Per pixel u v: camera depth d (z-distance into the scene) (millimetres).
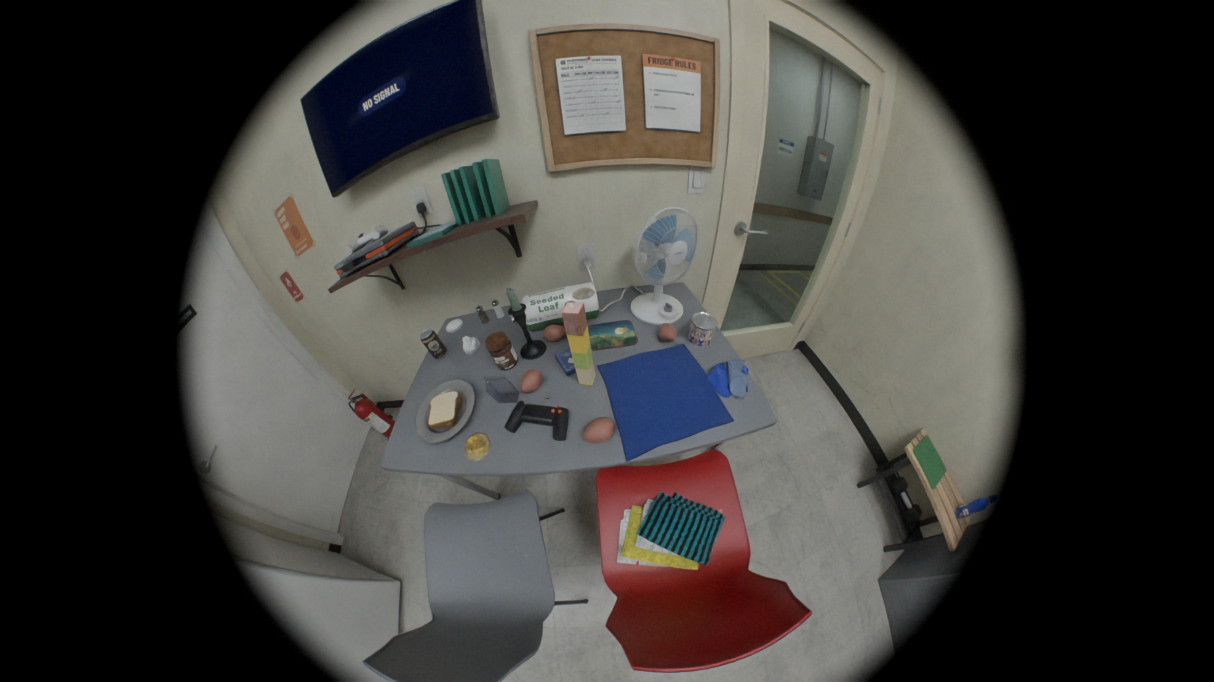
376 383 1238
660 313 801
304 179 321
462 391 636
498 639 279
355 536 707
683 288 975
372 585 425
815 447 1000
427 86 290
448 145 489
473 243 764
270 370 527
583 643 509
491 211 561
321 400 895
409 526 845
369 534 747
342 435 1016
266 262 418
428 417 579
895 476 617
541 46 311
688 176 678
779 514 805
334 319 812
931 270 411
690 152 601
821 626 319
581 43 319
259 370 450
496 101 396
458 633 276
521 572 479
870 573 381
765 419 505
